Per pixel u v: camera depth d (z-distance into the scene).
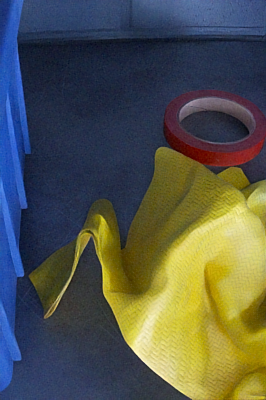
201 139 0.509
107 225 0.379
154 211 0.410
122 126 0.548
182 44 0.672
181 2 0.663
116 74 0.617
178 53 0.656
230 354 0.355
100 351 0.370
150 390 0.350
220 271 0.345
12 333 0.323
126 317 0.332
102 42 0.697
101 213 0.383
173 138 0.516
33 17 0.659
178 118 0.531
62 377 0.355
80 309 0.394
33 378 0.353
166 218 0.375
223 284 0.341
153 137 0.537
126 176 0.496
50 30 0.676
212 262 0.353
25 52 0.649
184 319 0.344
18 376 0.354
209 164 0.509
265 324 0.330
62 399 0.344
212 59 0.649
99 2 0.654
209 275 0.350
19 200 0.440
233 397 0.325
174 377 0.341
